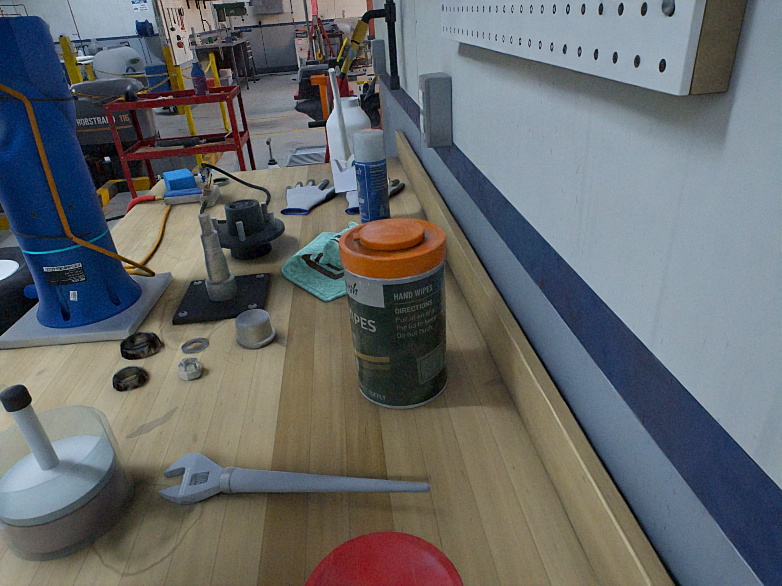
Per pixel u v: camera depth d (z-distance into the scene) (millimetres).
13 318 1798
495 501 505
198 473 545
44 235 771
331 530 490
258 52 13244
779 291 245
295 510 513
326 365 717
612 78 321
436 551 377
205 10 10802
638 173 352
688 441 330
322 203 1318
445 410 622
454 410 621
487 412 614
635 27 291
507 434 581
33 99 699
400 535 390
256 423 626
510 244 660
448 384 663
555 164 490
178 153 3491
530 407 558
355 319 596
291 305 871
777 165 238
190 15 9582
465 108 814
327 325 808
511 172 623
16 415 465
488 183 730
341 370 705
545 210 528
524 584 432
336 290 896
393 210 1236
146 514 521
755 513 278
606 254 410
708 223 289
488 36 564
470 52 747
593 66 343
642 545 368
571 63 375
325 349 751
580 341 479
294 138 6338
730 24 248
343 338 773
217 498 532
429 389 624
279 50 13272
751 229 258
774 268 247
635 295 374
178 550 483
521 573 441
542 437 529
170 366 742
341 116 1365
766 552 273
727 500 299
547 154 506
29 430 474
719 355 292
